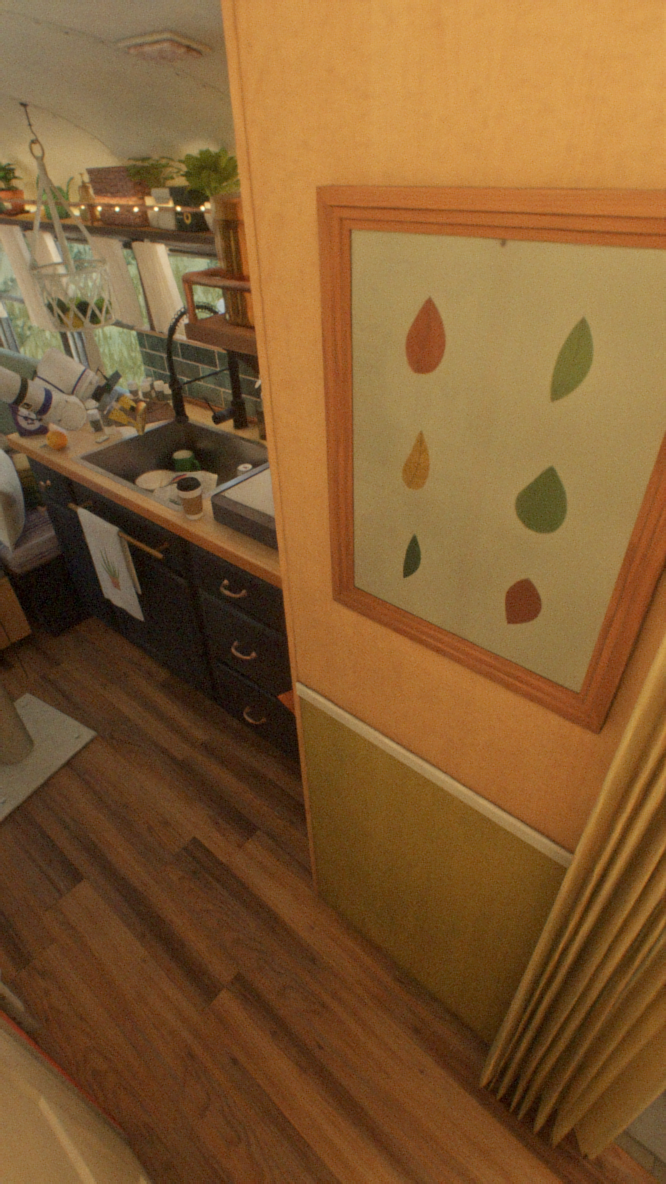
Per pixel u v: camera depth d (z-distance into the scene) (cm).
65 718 227.7
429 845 114.6
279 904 170.8
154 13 98.3
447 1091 136.2
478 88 48.4
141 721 226.9
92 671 249.4
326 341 68.7
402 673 93.6
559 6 42.7
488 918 113.3
